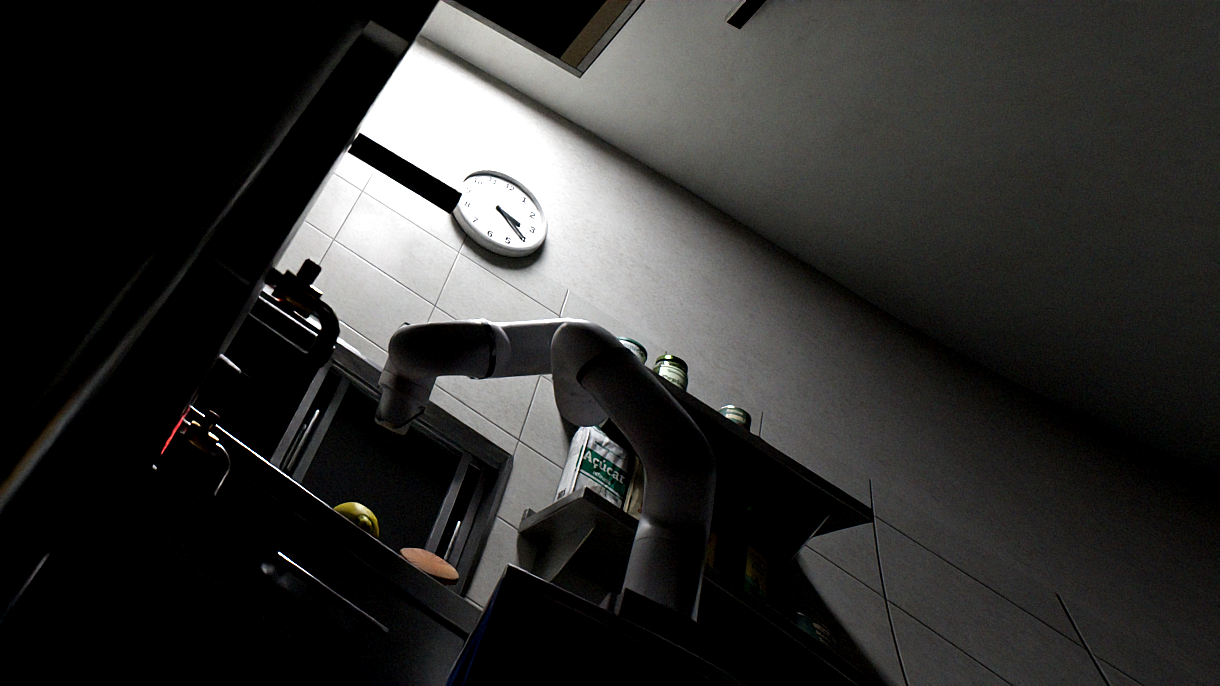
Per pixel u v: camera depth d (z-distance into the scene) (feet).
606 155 9.012
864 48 7.230
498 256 7.828
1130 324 7.548
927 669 6.292
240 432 16.709
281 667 3.730
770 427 7.276
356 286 7.276
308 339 3.508
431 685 3.584
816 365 7.831
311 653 3.575
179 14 2.065
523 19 6.579
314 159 1.866
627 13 5.899
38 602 5.271
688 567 3.135
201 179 1.459
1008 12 6.563
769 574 6.209
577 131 9.149
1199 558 7.516
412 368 4.191
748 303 8.138
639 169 8.990
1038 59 6.658
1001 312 7.921
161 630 4.342
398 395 4.284
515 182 8.344
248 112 1.586
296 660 3.597
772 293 8.292
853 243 8.265
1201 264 7.107
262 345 14.988
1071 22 6.454
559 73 8.979
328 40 1.769
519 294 7.608
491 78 9.388
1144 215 7.024
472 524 6.417
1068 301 7.620
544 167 8.692
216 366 2.255
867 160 7.745
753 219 8.726
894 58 7.141
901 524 6.961
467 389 6.891
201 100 1.902
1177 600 7.221
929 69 7.043
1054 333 7.834
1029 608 6.815
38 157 1.781
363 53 2.123
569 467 6.113
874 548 6.762
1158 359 7.642
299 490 3.975
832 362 7.897
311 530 3.908
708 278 8.230
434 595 3.798
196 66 1.966
